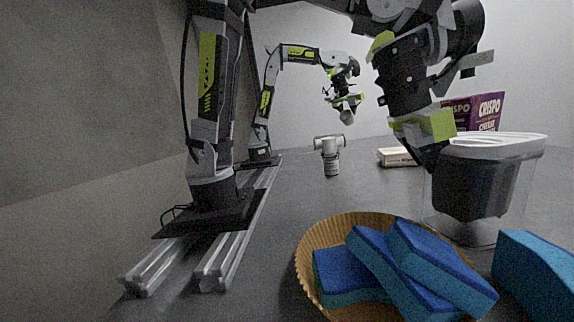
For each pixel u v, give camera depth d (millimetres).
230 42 306
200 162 351
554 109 624
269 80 724
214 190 360
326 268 217
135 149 742
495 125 442
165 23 1010
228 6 281
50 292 466
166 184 882
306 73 1274
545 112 647
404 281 156
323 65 722
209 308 234
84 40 608
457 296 145
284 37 1218
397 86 256
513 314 183
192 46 1250
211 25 278
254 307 227
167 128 929
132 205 704
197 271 246
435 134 205
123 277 255
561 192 369
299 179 671
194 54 1263
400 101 262
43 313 451
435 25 224
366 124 1353
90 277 551
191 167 359
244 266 295
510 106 753
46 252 468
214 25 277
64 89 541
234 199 394
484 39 822
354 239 210
